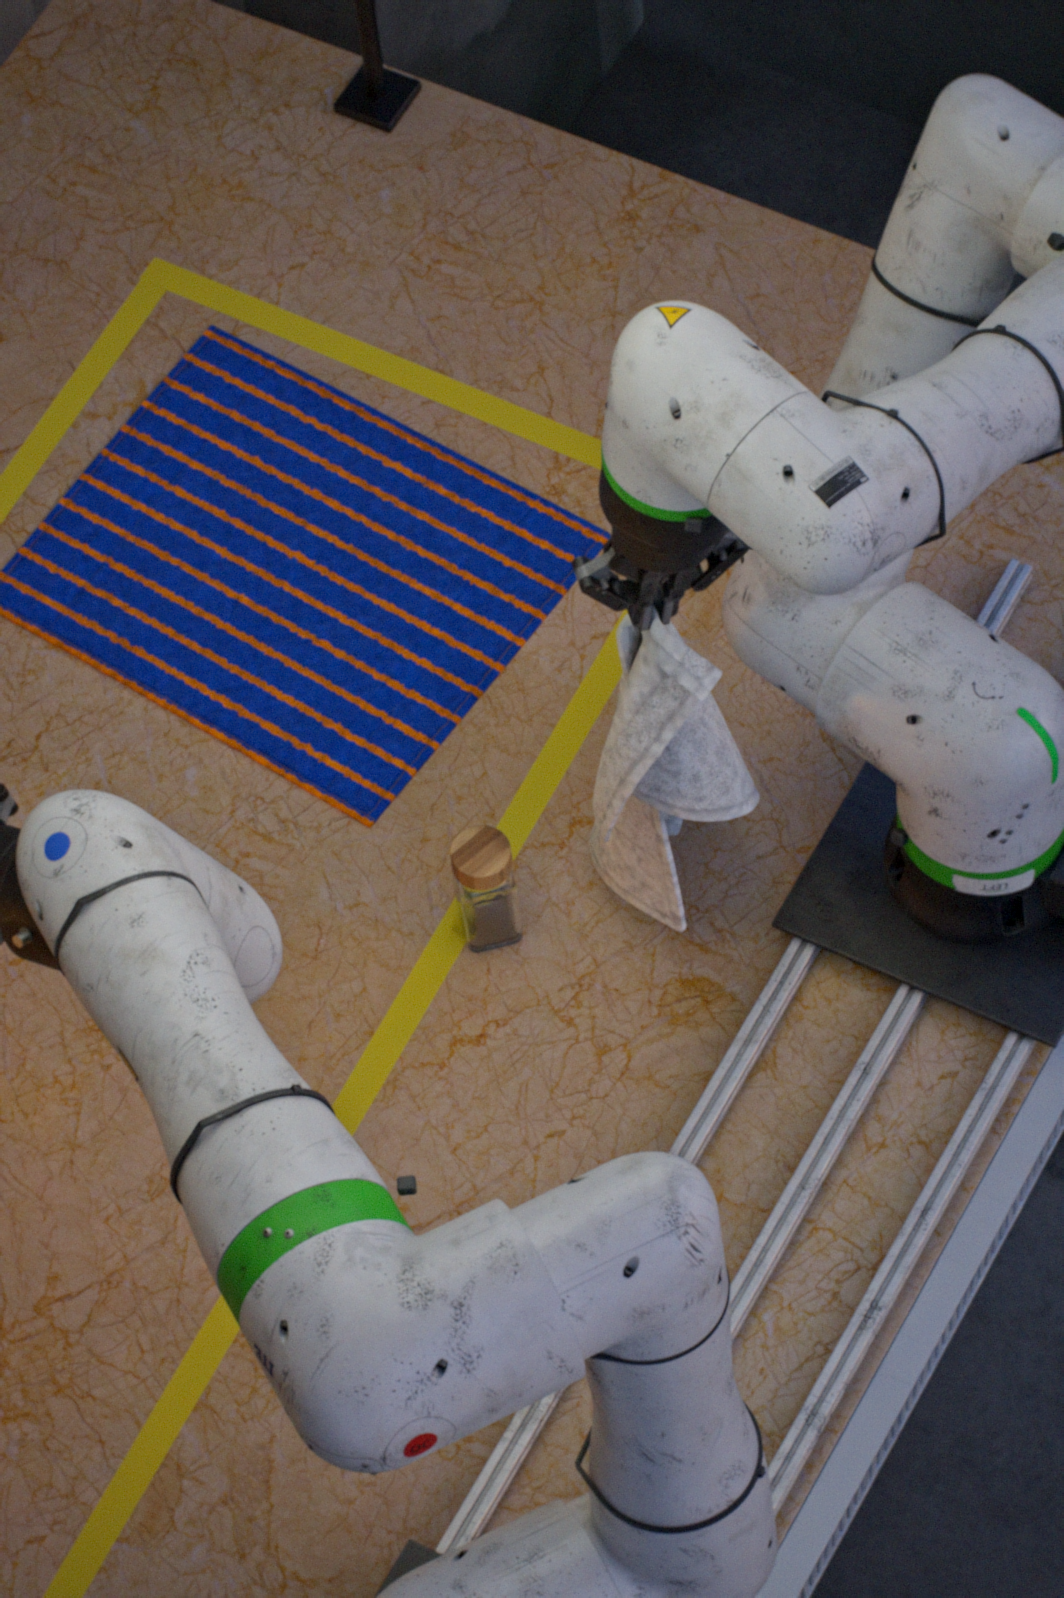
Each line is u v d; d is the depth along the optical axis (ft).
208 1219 9.591
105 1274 11.905
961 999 12.056
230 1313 11.825
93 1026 12.285
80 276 13.590
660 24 17.812
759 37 17.563
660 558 10.721
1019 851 11.822
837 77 17.518
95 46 14.052
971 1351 14.879
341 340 13.400
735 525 10.146
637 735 11.379
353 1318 9.323
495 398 13.256
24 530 13.130
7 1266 11.935
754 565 11.810
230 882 10.463
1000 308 10.637
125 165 13.798
